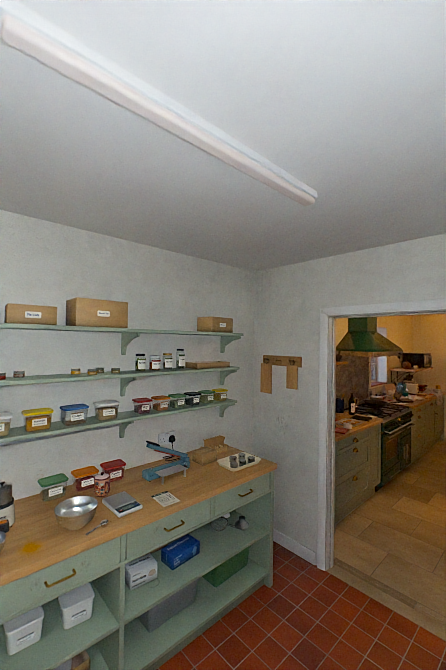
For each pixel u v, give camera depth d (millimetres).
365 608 2069
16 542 1335
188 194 1461
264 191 1420
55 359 1838
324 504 2430
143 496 1760
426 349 6243
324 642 1827
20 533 1398
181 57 749
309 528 2533
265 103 892
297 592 2201
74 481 1834
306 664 1697
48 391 1811
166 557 1876
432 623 1955
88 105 908
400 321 5893
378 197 1456
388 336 5465
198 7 633
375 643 1821
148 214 1700
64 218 1771
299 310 2663
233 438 2840
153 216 1727
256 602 2111
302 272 2651
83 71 725
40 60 695
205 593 2035
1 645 1352
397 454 3998
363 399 4734
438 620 1976
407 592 2206
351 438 3153
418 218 1689
